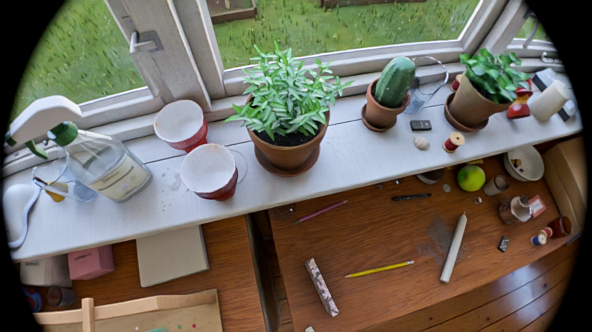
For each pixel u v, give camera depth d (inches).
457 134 18.73
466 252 25.58
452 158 19.40
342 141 19.76
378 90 17.24
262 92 12.42
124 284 21.53
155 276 21.06
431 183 28.19
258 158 17.87
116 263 22.21
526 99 19.43
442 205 27.60
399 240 26.02
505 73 16.32
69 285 20.88
